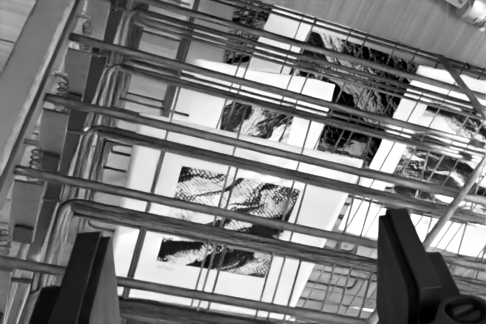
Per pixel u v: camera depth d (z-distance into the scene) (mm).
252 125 1183
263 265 1143
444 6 755
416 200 806
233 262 1133
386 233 199
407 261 185
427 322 176
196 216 1061
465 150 1135
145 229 666
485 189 1319
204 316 625
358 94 1269
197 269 1138
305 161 767
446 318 168
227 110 1160
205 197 1037
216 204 1048
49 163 751
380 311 212
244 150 984
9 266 578
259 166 754
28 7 1787
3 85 647
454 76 909
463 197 794
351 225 1355
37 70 672
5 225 592
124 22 845
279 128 1191
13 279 639
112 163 2136
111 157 2121
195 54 1294
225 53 1299
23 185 655
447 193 814
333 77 895
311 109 1064
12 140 619
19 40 686
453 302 175
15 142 636
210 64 1100
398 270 185
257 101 810
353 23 761
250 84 806
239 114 1167
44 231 1173
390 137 851
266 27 1164
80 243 185
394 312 193
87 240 186
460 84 904
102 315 176
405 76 923
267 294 1192
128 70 756
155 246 1097
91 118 705
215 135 739
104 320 178
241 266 1141
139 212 664
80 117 1340
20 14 1798
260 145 753
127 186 1013
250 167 736
